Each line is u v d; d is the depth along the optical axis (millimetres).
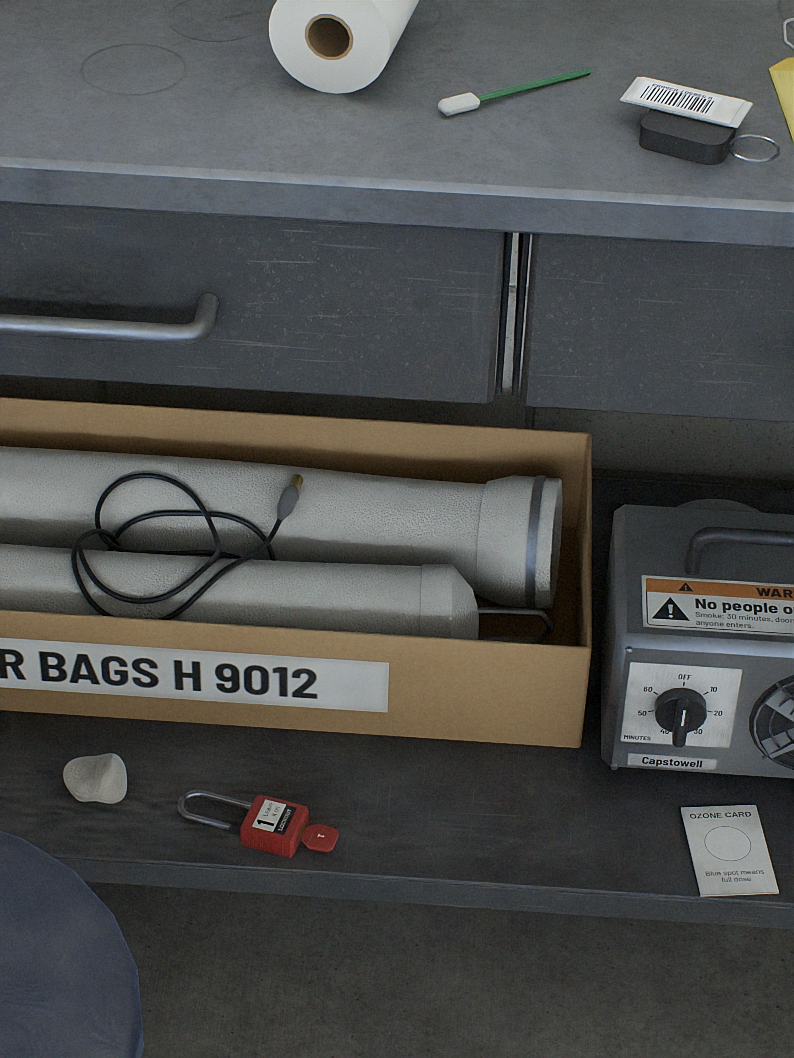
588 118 1306
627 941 1996
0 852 1423
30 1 1399
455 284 1310
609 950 1988
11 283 1330
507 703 1813
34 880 1404
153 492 1931
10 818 1766
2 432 2023
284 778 1806
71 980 1345
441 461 2011
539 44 1373
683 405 1354
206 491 1931
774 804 1799
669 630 1722
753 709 1750
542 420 2142
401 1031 1915
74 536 1940
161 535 1935
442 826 1771
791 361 1329
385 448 2006
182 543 1937
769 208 1242
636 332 1323
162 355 1356
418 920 2008
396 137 1284
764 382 1340
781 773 1794
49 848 1743
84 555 1849
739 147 1286
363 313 1327
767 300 1303
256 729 1848
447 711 1823
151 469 1944
